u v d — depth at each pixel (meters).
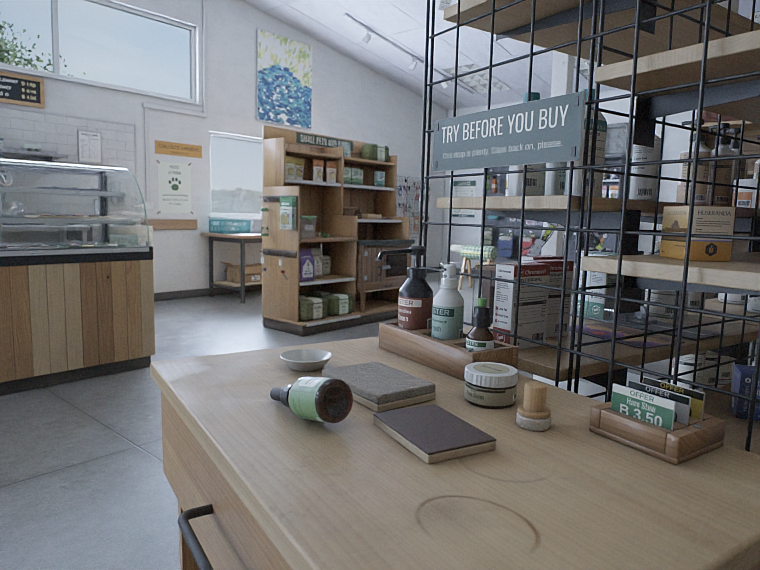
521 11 0.889
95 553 1.706
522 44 7.301
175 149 6.446
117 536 1.800
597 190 0.969
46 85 5.359
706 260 0.695
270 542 0.427
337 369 0.688
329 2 6.733
